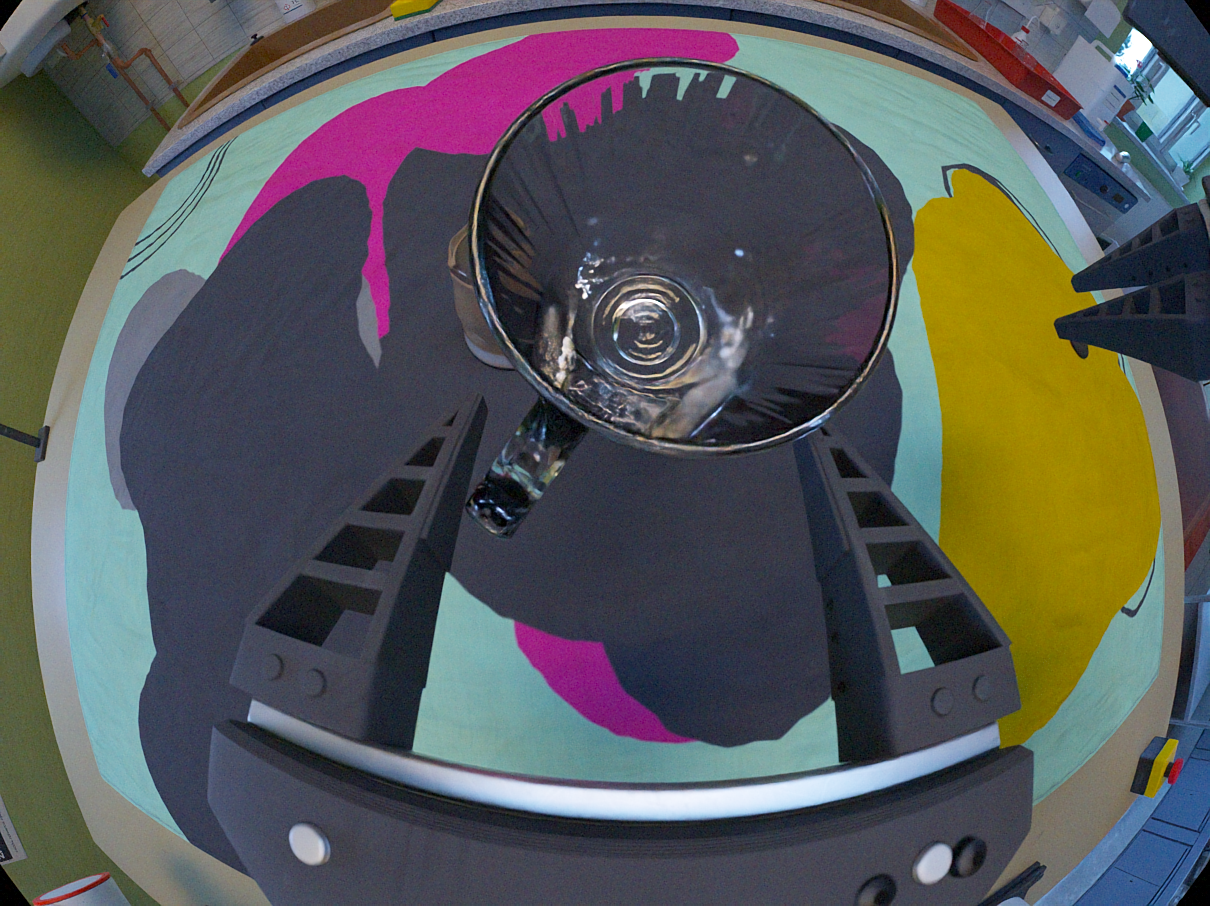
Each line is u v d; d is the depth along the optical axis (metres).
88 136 0.397
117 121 0.463
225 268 0.311
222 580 0.236
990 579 0.222
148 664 0.213
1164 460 0.230
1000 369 0.262
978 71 0.395
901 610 0.058
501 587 0.236
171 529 0.245
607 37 0.383
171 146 0.396
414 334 0.276
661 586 0.234
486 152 0.322
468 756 0.210
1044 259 0.297
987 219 0.307
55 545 0.239
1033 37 0.437
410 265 0.290
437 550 0.073
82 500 0.252
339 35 0.406
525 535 0.243
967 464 0.244
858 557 0.062
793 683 0.217
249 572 0.238
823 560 0.072
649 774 0.206
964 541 0.231
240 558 0.240
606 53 0.369
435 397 0.264
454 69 0.374
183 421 0.269
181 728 0.200
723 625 0.227
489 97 0.349
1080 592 0.209
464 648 0.227
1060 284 0.289
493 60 0.375
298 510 0.248
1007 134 0.373
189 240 0.334
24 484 0.409
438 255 0.291
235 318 0.292
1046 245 0.304
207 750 0.197
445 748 0.211
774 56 0.374
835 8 0.408
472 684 0.222
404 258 0.294
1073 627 0.202
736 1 0.407
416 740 0.212
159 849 0.143
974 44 0.434
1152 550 0.204
